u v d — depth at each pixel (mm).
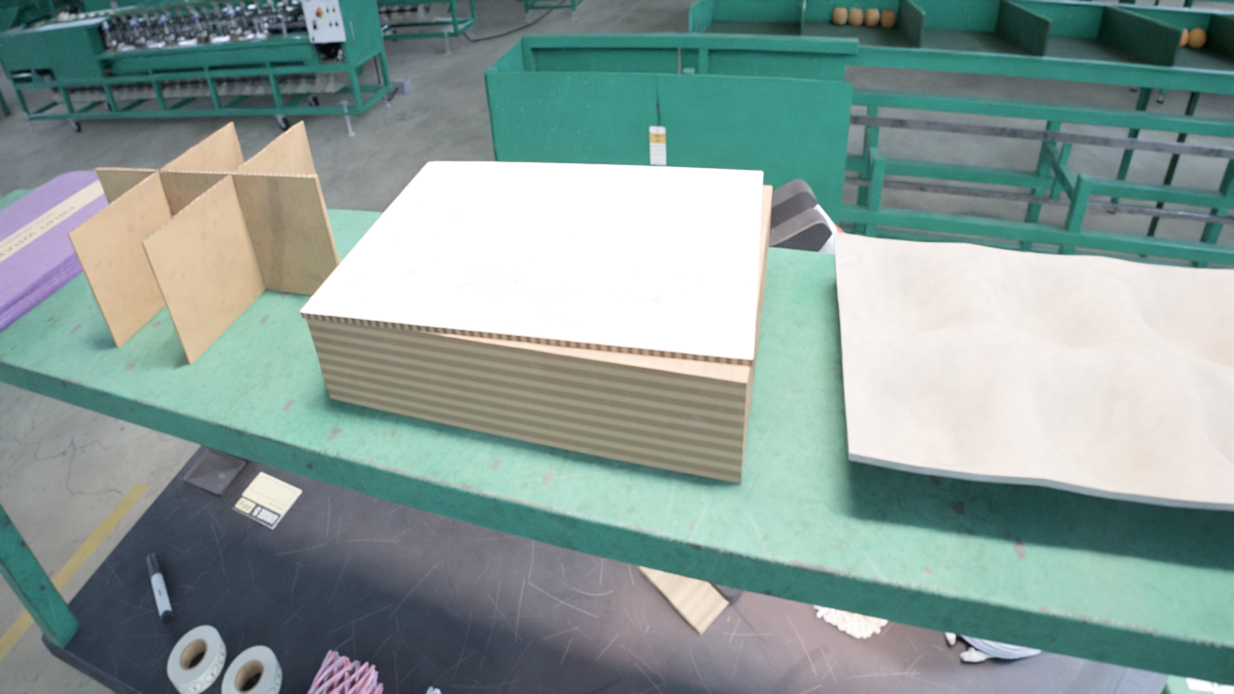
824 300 462
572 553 972
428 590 945
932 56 2572
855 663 804
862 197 2865
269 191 494
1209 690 674
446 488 371
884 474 344
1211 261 2108
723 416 334
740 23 3407
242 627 918
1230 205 2348
